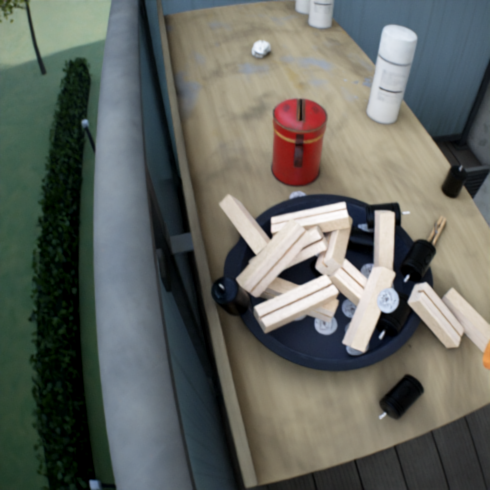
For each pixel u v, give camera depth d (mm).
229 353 520
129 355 276
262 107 801
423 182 682
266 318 483
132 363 272
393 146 734
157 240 539
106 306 298
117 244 330
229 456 1177
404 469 1125
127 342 281
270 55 920
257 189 676
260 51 895
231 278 479
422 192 669
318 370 503
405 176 690
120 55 507
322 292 508
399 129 762
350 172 695
